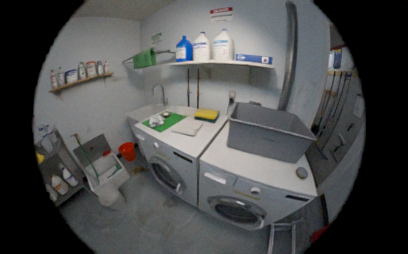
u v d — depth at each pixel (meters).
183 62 0.863
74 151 0.840
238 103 0.798
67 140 0.742
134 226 0.690
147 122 0.882
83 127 0.960
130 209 0.863
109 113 1.311
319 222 0.413
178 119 0.940
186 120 0.899
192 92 1.271
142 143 0.908
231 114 0.564
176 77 1.298
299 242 0.350
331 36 0.468
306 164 0.414
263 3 0.452
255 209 0.446
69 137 0.770
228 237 0.665
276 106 0.833
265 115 0.730
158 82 1.510
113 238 0.474
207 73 0.985
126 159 1.526
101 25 0.692
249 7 0.536
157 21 1.032
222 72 0.981
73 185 0.605
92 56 0.810
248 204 0.471
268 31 0.581
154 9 0.899
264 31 0.599
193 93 1.270
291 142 0.406
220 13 0.685
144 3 0.705
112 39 0.944
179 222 0.829
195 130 0.713
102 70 0.946
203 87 1.165
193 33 0.922
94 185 0.888
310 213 0.594
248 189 0.441
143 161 1.614
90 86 0.938
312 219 0.508
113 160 1.373
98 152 1.213
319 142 1.240
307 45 0.445
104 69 0.987
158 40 1.171
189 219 0.869
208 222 0.838
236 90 0.987
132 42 1.239
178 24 0.938
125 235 0.562
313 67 0.496
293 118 0.617
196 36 0.925
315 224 0.426
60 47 0.357
